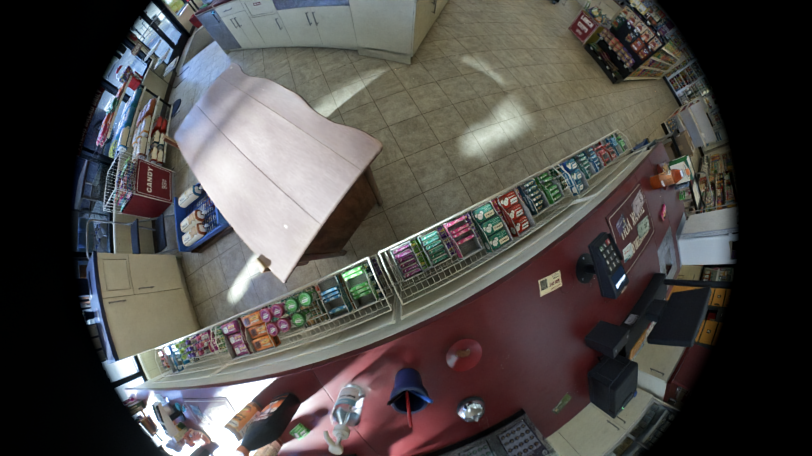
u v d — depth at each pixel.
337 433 0.257
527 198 0.775
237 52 1.668
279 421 0.289
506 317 0.451
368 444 0.383
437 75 1.601
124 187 0.720
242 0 0.867
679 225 0.517
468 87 1.592
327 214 0.527
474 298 0.466
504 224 0.742
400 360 0.431
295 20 1.212
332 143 0.556
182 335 0.929
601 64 1.810
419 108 1.537
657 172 0.553
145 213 1.073
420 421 0.402
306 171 0.543
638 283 0.469
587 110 1.655
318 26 1.292
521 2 2.017
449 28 1.736
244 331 0.677
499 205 0.786
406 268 0.721
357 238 1.381
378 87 1.561
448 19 1.771
